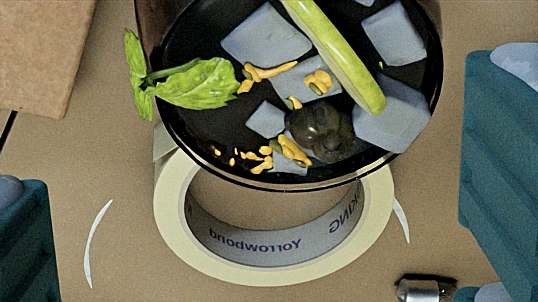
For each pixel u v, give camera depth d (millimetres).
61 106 336
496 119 77
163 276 438
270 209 413
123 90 365
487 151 81
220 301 452
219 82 219
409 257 440
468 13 352
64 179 394
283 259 407
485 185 81
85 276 434
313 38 220
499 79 78
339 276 445
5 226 82
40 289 90
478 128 85
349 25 235
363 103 229
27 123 373
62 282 436
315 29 211
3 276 80
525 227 70
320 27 211
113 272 434
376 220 388
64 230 414
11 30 313
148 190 401
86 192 400
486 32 358
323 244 404
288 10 225
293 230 419
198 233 393
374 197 380
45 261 92
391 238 430
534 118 69
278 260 407
